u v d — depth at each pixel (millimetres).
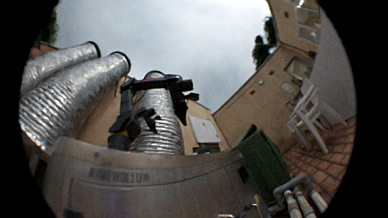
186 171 196
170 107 1186
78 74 451
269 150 535
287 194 215
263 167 513
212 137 2340
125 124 198
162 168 164
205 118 3340
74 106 398
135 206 79
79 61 762
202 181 197
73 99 387
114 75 1155
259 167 539
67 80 325
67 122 310
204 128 2448
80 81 470
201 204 141
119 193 80
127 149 177
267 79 2449
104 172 87
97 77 729
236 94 3443
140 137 706
